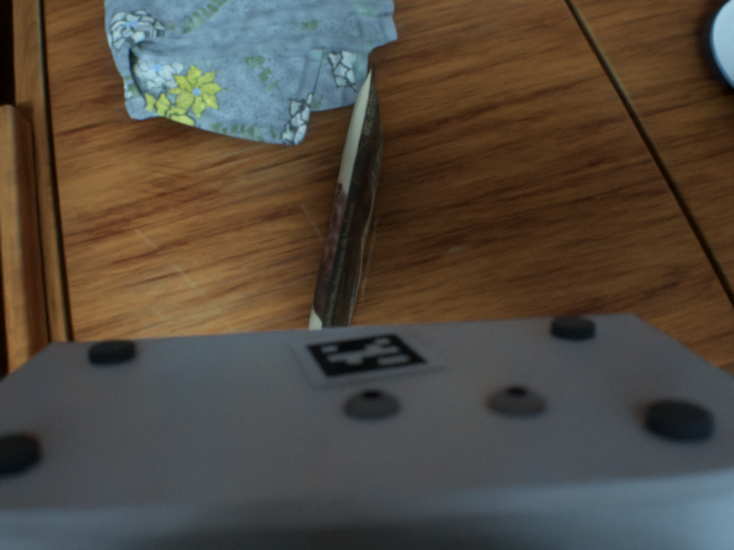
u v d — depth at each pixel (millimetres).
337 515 51
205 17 391
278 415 67
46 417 69
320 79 396
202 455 59
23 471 57
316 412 67
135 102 385
